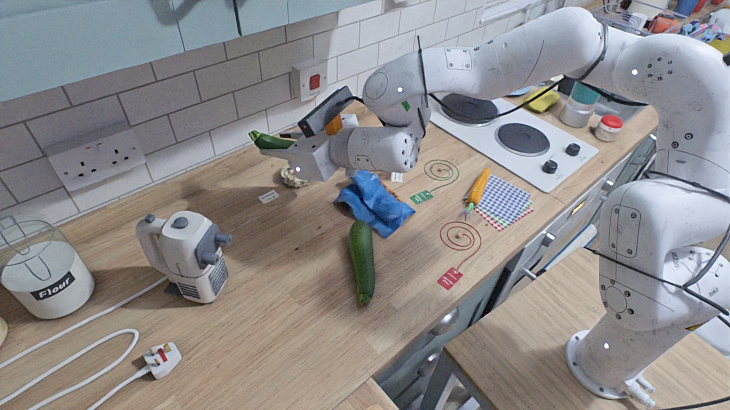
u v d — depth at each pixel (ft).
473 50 2.007
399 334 2.564
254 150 3.498
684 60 1.557
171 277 2.664
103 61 1.432
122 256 2.855
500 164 3.770
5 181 2.420
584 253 3.156
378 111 2.124
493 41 1.966
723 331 5.116
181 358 2.384
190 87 2.862
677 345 2.659
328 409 2.235
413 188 3.504
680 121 1.675
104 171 2.665
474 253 3.043
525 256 3.507
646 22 6.300
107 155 2.620
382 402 2.276
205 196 3.302
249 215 3.186
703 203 1.672
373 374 2.395
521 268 3.703
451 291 2.805
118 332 2.452
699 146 1.670
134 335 2.464
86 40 1.364
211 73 2.908
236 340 2.478
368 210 3.288
